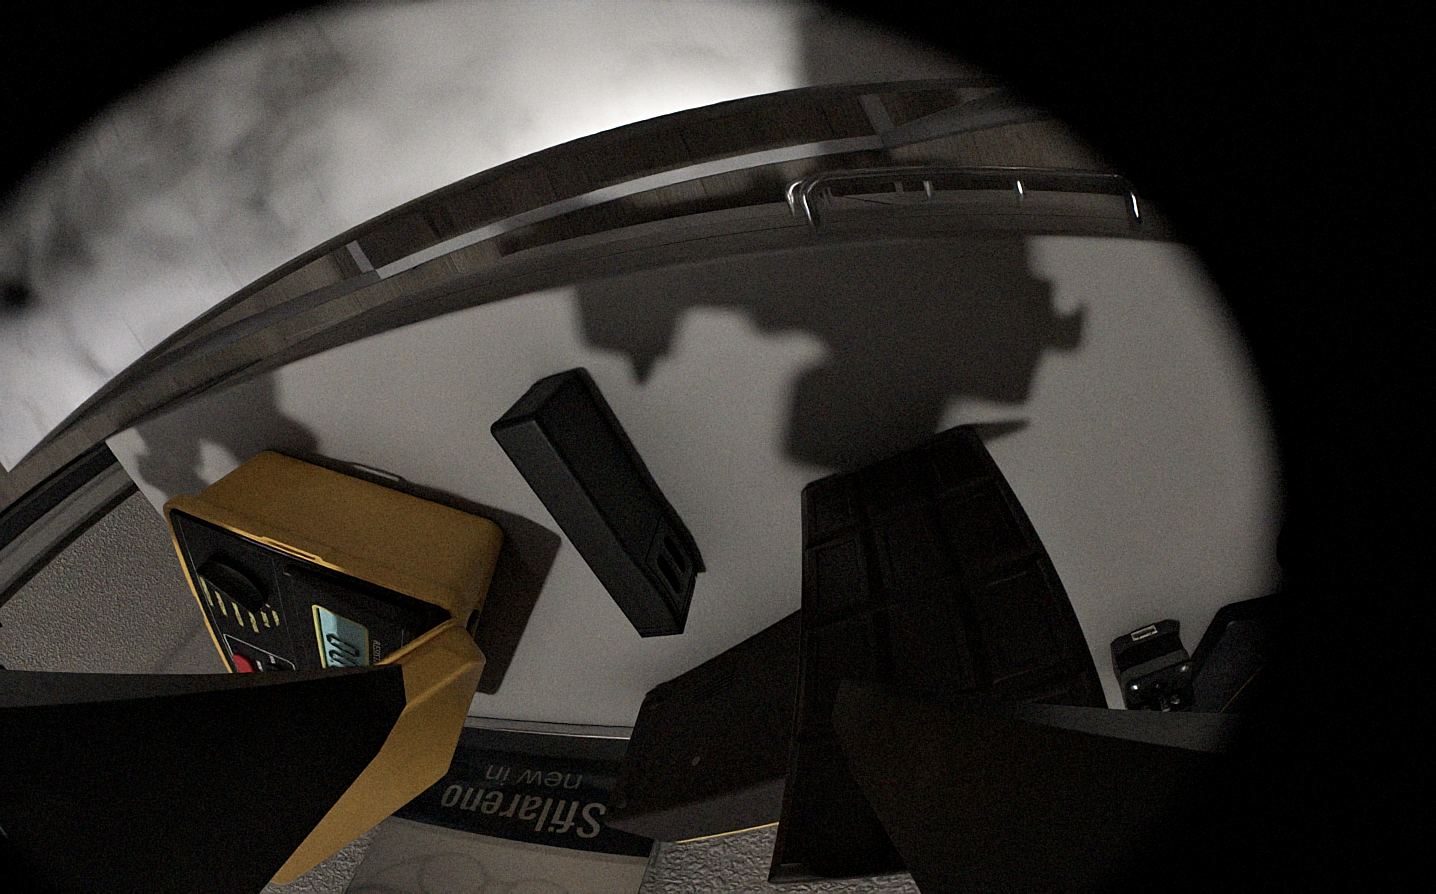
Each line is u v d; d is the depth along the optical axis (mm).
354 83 143
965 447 175
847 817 100
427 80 141
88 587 772
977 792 52
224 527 230
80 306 246
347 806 226
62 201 192
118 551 835
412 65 136
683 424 220
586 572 291
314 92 146
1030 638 106
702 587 280
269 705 65
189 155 171
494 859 364
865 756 80
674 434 224
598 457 210
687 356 199
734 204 817
